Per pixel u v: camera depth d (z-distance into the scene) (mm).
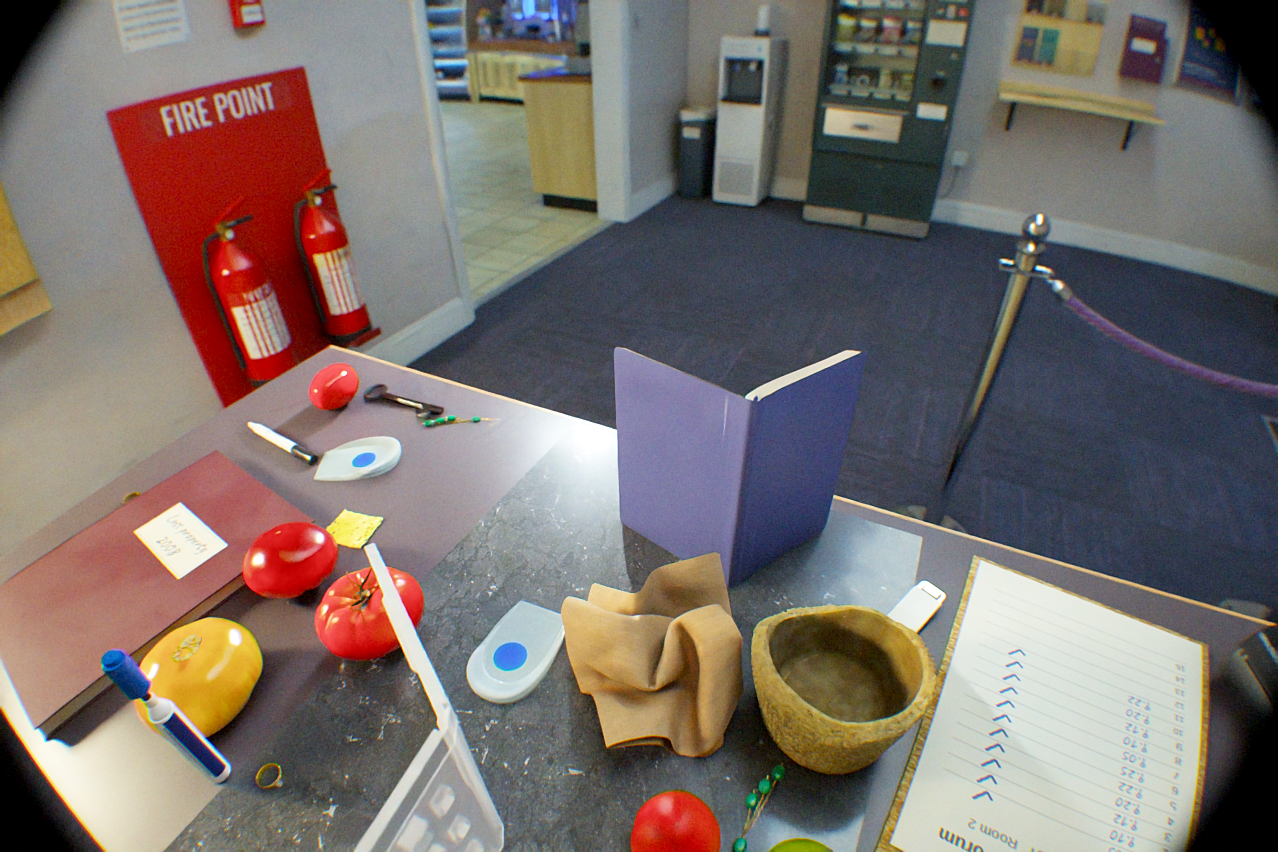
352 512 643
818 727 370
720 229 4016
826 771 415
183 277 1706
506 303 3147
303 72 1855
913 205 3692
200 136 1629
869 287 3240
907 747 433
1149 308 3060
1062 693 453
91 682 451
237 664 441
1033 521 1825
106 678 464
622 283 3328
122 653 332
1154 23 2934
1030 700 451
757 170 4186
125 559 564
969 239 3863
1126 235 3631
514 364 2645
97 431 1597
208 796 402
